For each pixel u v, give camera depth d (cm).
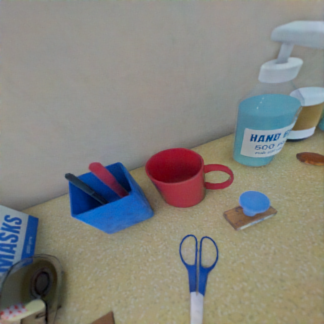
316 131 36.9
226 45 26.1
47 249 29.2
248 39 26.6
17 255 26.4
